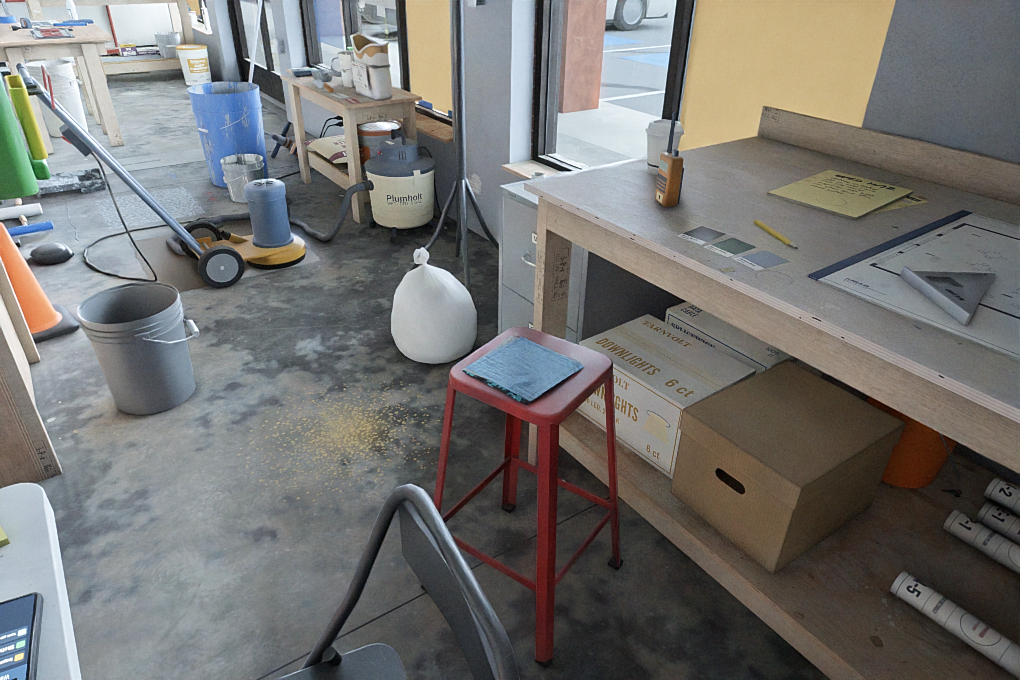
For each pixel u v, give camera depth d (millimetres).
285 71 5686
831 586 1482
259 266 3354
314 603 1706
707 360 1830
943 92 1710
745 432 1519
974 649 1356
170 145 5243
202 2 7362
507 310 2492
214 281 3145
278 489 2051
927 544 1590
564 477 2118
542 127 3328
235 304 3051
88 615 1665
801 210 1556
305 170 4465
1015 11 1545
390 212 3611
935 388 1022
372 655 1085
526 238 2259
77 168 4700
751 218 1506
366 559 1022
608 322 2203
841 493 1526
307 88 3908
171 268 3360
